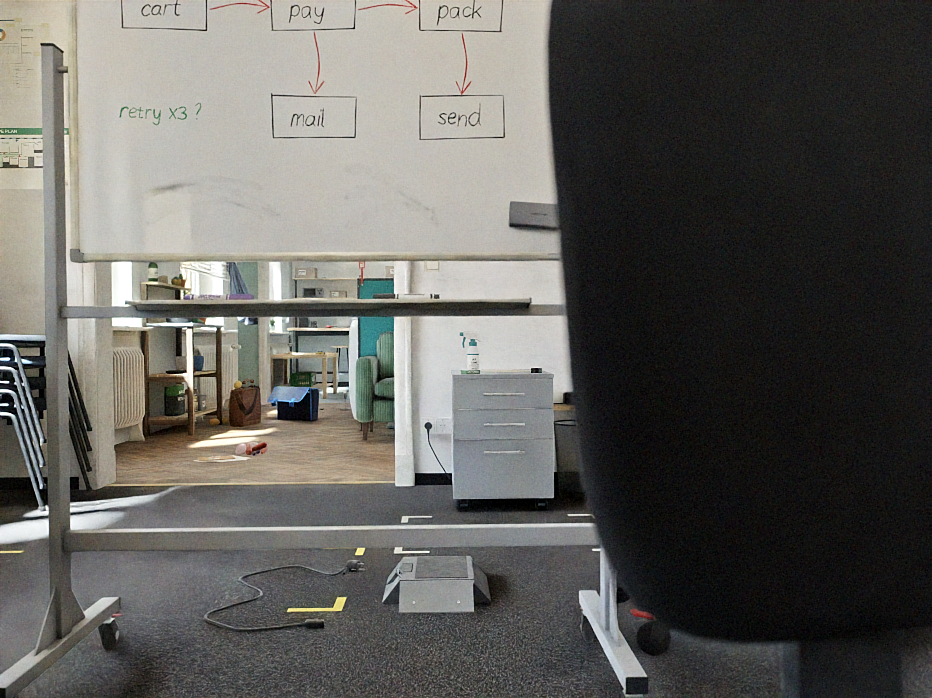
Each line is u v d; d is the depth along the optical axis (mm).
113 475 4512
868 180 469
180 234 1788
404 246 1801
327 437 6536
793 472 434
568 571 2740
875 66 495
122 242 1785
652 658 1992
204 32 1781
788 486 433
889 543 463
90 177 1781
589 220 412
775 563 437
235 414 7368
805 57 479
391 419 6285
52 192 1761
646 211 413
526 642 2102
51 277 1764
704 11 462
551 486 3658
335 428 7194
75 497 4090
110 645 2043
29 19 4275
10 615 2334
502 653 2030
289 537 1798
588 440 408
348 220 1797
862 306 452
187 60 1782
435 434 4371
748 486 423
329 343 13508
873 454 452
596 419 404
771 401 428
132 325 6554
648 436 403
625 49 436
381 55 1793
